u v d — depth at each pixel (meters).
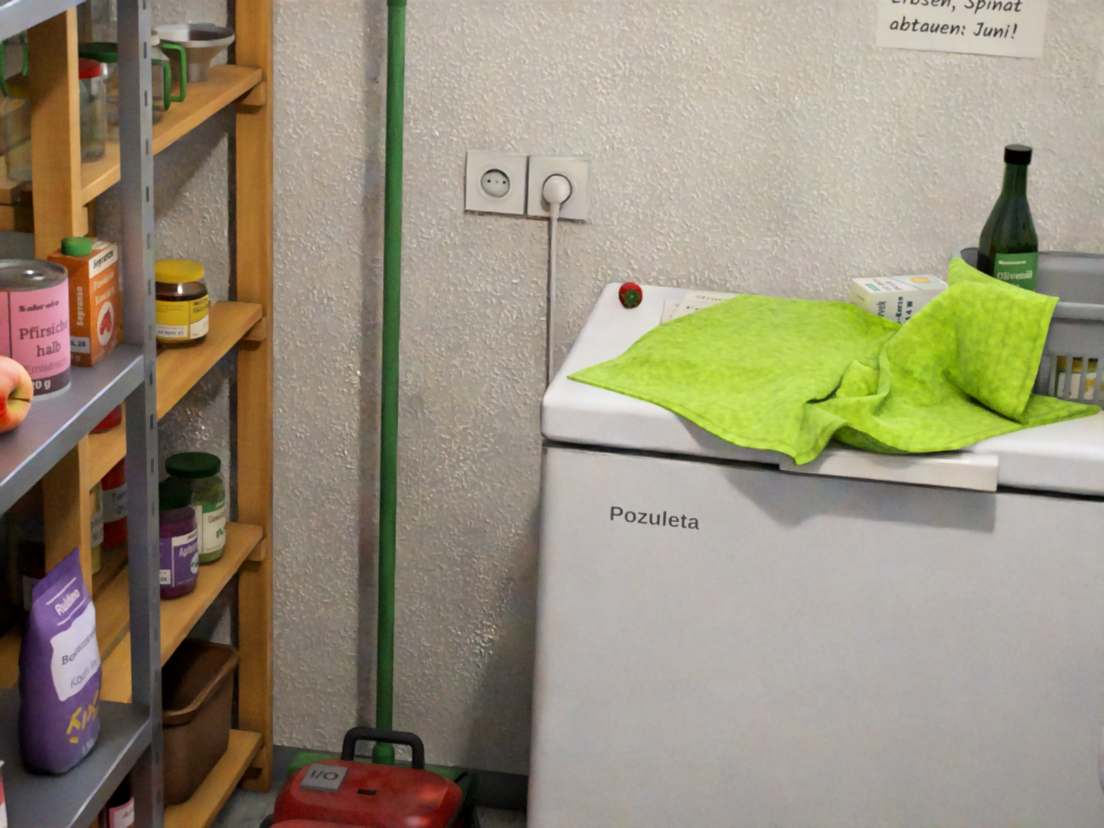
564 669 2.892
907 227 3.210
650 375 2.835
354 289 3.379
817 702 2.847
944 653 2.798
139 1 2.432
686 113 3.213
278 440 3.475
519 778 3.582
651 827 2.941
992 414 2.769
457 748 3.586
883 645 2.809
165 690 3.555
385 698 3.436
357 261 3.364
